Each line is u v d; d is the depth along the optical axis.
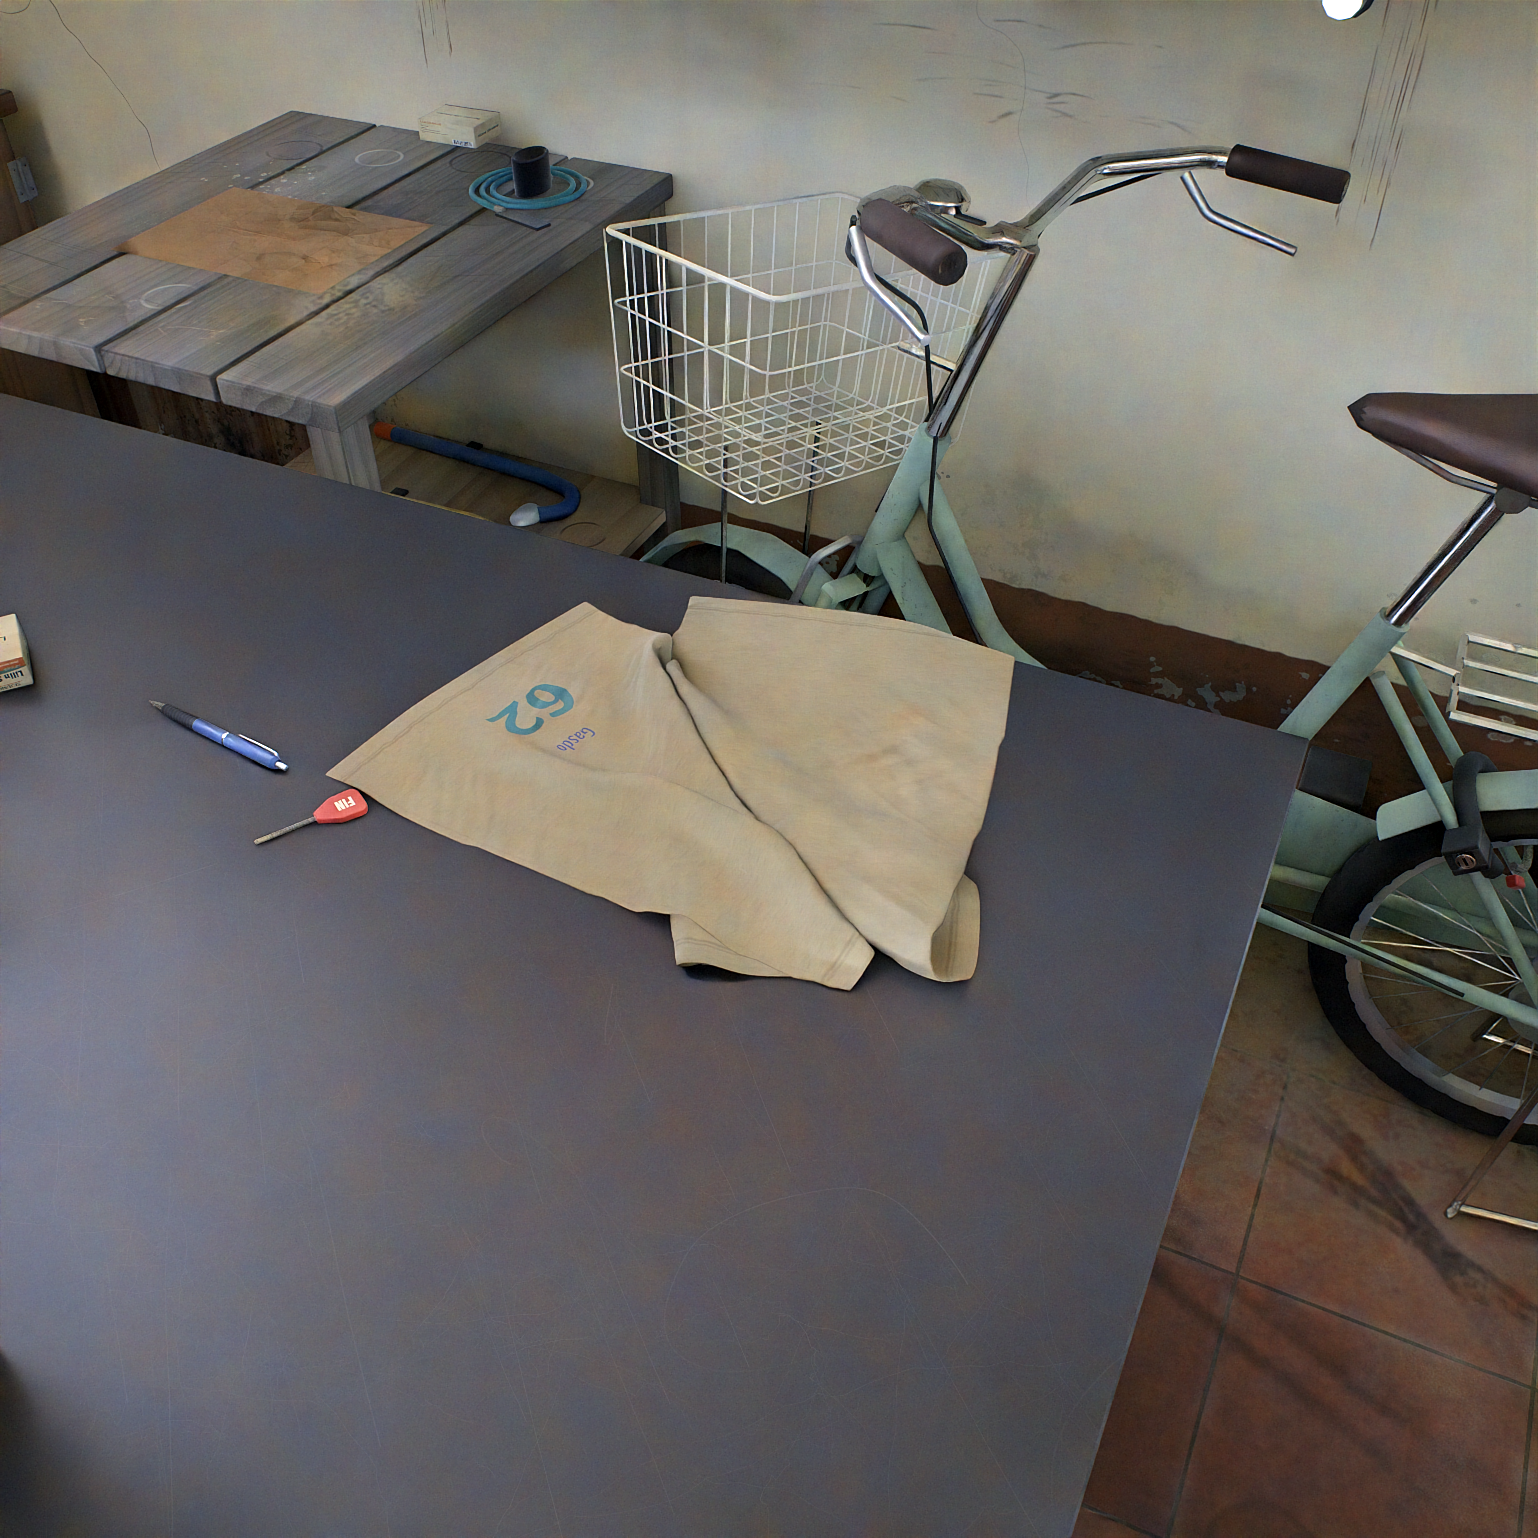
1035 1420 0.686
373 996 0.876
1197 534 1.833
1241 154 1.355
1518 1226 1.579
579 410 2.140
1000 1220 0.764
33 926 0.918
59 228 1.710
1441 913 1.587
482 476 2.178
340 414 1.391
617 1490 0.662
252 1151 0.796
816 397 1.952
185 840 0.976
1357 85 1.454
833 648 1.128
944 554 1.513
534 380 2.142
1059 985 0.882
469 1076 0.833
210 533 1.256
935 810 0.993
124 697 1.089
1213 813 0.993
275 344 1.478
